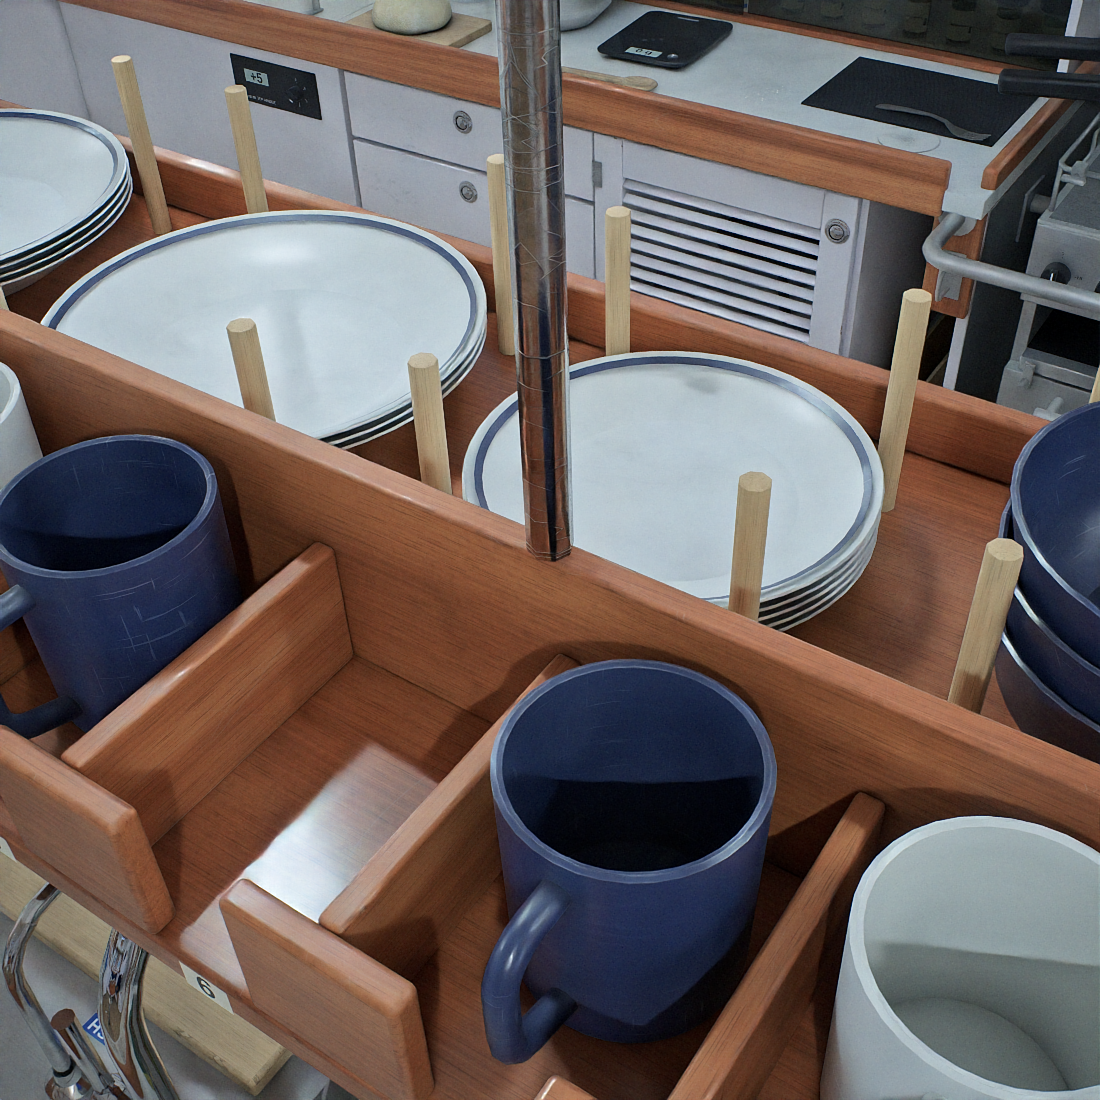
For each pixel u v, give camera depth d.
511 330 0.694
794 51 2.241
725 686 0.413
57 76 2.779
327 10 2.465
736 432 0.605
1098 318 1.827
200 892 0.453
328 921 0.375
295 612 0.490
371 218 0.742
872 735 0.388
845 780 0.406
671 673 0.400
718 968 0.390
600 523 0.559
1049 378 1.930
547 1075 0.400
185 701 0.454
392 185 2.467
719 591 0.514
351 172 2.509
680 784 0.431
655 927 0.358
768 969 0.359
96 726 0.433
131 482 0.512
